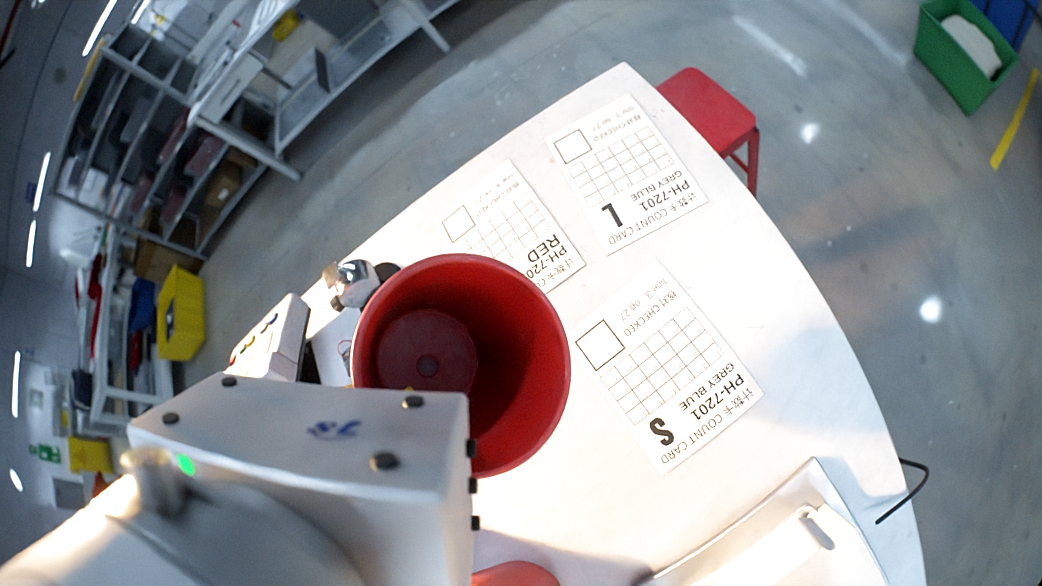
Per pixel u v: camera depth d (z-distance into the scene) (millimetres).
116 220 1779
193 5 2769
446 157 1697
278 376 353
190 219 2733
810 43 1121
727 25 1303
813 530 180
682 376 295
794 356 259
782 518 216
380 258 460
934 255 769
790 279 275
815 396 242
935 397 670
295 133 2000
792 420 246
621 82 390
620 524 280
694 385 289
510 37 1771
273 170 2408
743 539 225
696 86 817
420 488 70
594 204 365
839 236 966
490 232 404
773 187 1101
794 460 236
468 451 109
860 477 202
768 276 285
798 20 1160
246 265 2242
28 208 2638
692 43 1352
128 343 3649
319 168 2123
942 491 543
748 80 1215
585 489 301
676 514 264
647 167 353
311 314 491
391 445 86
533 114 1568
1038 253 425
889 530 167
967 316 653
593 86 403
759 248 293
